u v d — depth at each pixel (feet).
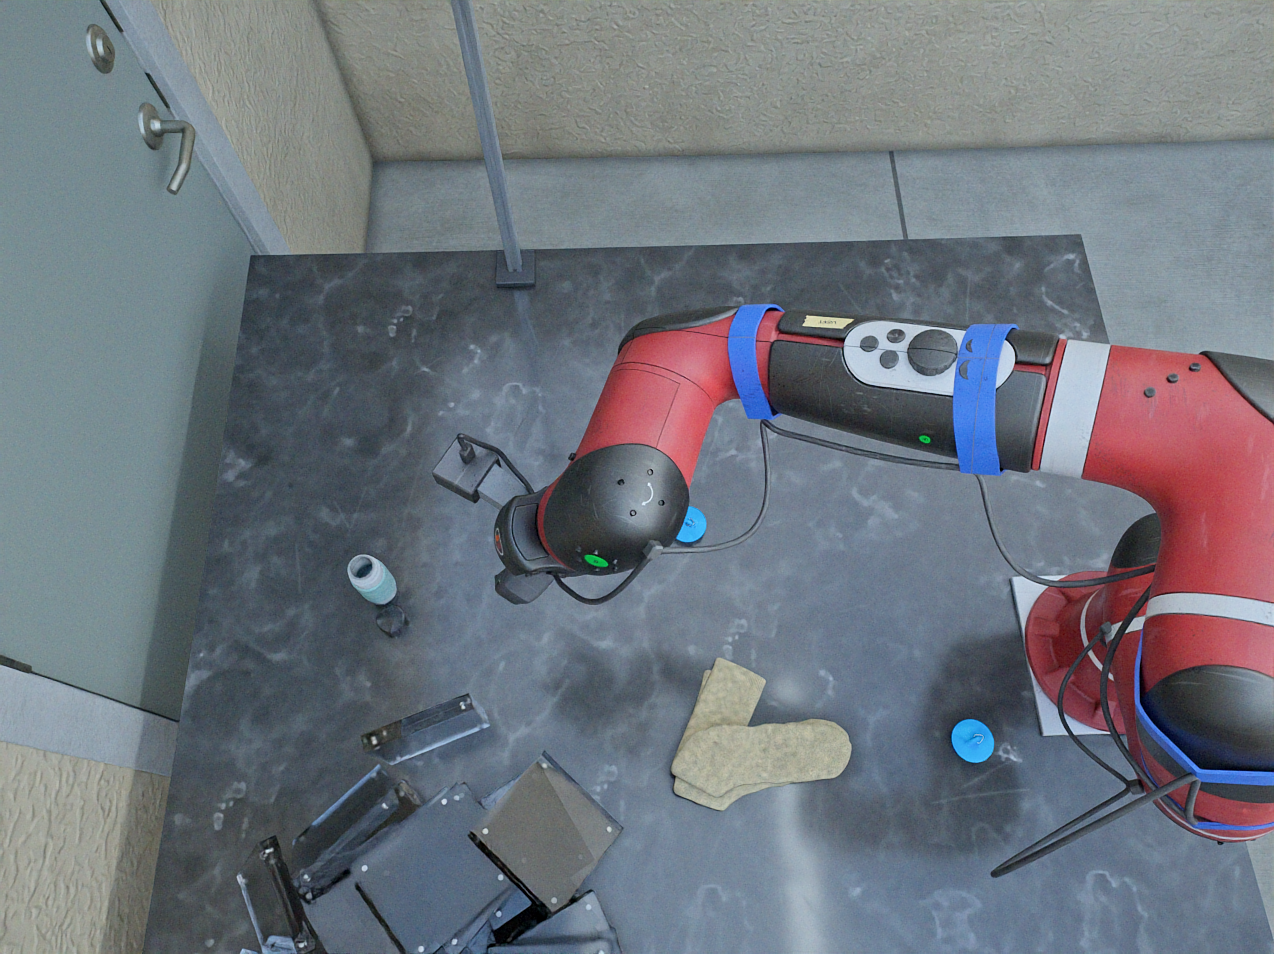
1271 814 2.007
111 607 4.145
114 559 4.179
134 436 4.378
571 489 2.164
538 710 3.935
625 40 7.484
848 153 8.728
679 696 3.965
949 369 2.001
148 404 4.514
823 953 3.598
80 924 3.776
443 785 3.815
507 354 4.599
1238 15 7.535
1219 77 8.114
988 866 3.725
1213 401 1.808
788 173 8.630
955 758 3.882
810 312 2.198
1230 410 1.790
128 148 4.419
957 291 4.775
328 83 7.332
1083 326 4.702
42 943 3.539
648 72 7.785
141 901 4.233
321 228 7.028
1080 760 3.887
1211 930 3.651
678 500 2.175
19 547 3.542
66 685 3.792
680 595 4.136
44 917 3.553
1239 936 3.645
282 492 4.302
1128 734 2.918
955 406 1.996
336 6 7.111
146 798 4.291
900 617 4.111
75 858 3.750
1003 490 4.351
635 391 2.221
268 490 4.305
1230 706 1.638
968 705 3.967
